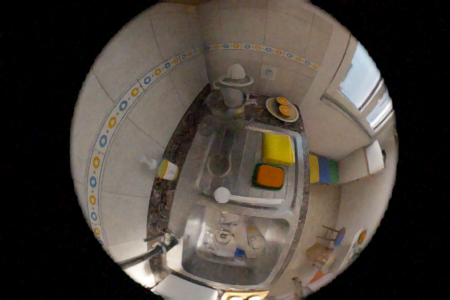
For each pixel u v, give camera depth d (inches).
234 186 11.86
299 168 12.23
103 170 2.38
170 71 8.12
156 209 9.22
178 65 8.94
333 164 32.55
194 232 11.32
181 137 14.82
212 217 14.81
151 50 3.52
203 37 8.82
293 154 12.89
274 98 18.10
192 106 15.74
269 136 13.75
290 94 17.42
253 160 13.32
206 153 13.68
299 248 24.63
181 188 11.36
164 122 10.62
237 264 9.39
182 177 12.04
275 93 18.68
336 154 30.67
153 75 5.94
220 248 11.48
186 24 4.12
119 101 3.30
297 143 14.03
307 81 12.66
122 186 4.55
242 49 11.10
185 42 6.96
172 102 11.00
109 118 2.73
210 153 13.87
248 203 10.86
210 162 9.99
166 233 6.07
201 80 16.28
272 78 15.21
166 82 8.41
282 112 15.03
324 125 20.81
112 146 3.57
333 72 7.24
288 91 16.94
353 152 22.26
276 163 12.77
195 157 13.32
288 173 12.20
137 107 5.76
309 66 9.53
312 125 23.19
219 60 13.96
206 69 16.37
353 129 14.33
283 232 9.23
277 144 13.48
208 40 9.57
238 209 10.32
